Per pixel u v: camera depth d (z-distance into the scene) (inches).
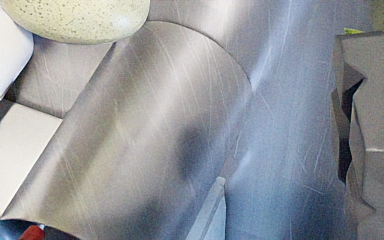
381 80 3.04
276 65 16.89
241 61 17.24
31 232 14.23
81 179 14.85
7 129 21.41
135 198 14.90
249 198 21.14
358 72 3.09
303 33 15.88
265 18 15.99
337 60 3.31
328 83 16.67
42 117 21.68
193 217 16.19
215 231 20.93
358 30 15.24
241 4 15.96
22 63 19.29
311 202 20.15
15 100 22.14
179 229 15.63
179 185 15.58
